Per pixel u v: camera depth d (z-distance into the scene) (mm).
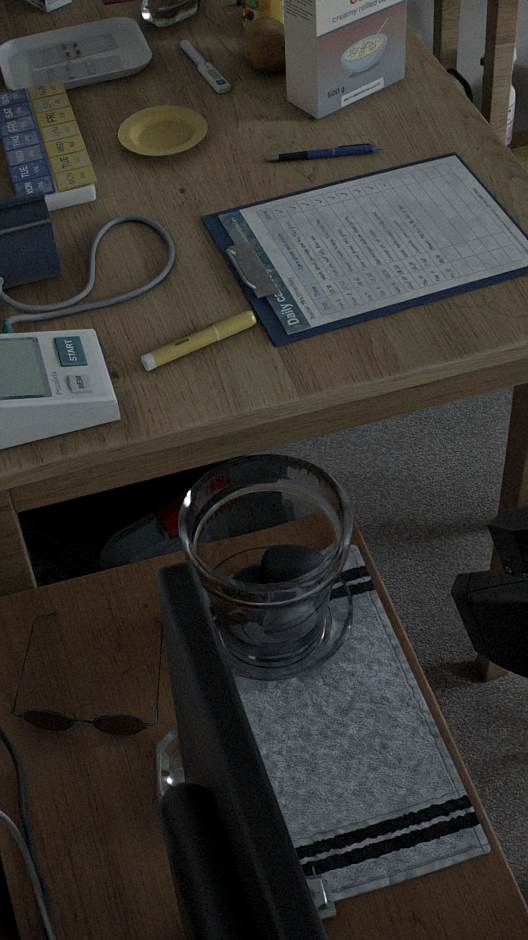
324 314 1292
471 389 1349
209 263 1361
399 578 1978
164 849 1062
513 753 1761
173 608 724
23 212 1304
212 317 1303
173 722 1148
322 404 1235
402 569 1990
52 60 1662
